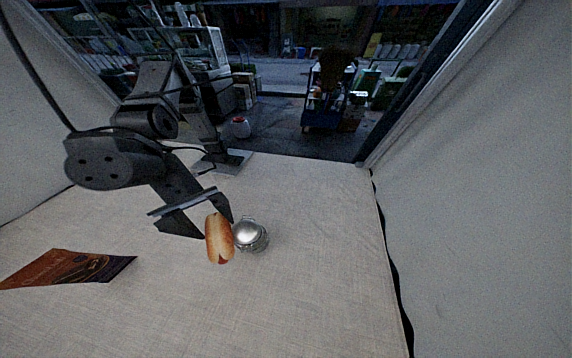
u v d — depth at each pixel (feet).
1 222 1.574
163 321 1.048
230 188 1.952
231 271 1.268
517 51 0.805
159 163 0.647
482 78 0.943
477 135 0.889
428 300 0.935
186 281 1.218
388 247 1.385
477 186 0.839
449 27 1.464
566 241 0.522
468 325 0.721
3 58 1.387
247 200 1.810
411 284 1.095
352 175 2.125
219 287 1.188
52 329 1.022
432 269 0.975
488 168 0.809
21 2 1.346
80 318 1.061
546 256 0.558
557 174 0.579
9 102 1.452
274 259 1.335
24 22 1.433
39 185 1.763
